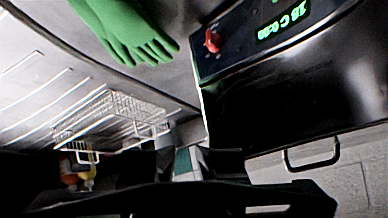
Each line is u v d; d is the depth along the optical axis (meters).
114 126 0.867
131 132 0.956
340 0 0.336
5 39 0.465
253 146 0.421
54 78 0.541
